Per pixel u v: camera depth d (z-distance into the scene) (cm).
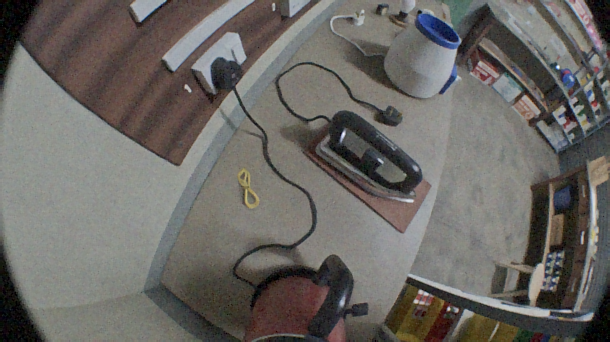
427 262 111.7
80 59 6.4
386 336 37.9
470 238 115.7
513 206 122.7
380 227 37.5
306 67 48.8
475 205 123.4
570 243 58.4
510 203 123.6
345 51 51.3
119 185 18.1
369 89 47.2
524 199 124.6
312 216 37.9
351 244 36.4
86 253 12.7
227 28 22.4
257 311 20.9
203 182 39.4
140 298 23.8
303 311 18.9
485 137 142.4
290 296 22.8
